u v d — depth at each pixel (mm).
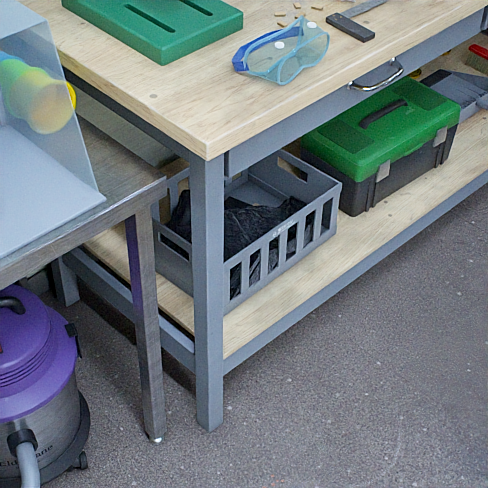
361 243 2235
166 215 2295
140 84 1554
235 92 1542
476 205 2728
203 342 1901
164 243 2168
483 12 2009
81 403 2063
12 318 1796
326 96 1712
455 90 2729
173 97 1527
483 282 2491
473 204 2731
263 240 1998
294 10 1751
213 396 2029
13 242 1395
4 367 1727
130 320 2363
